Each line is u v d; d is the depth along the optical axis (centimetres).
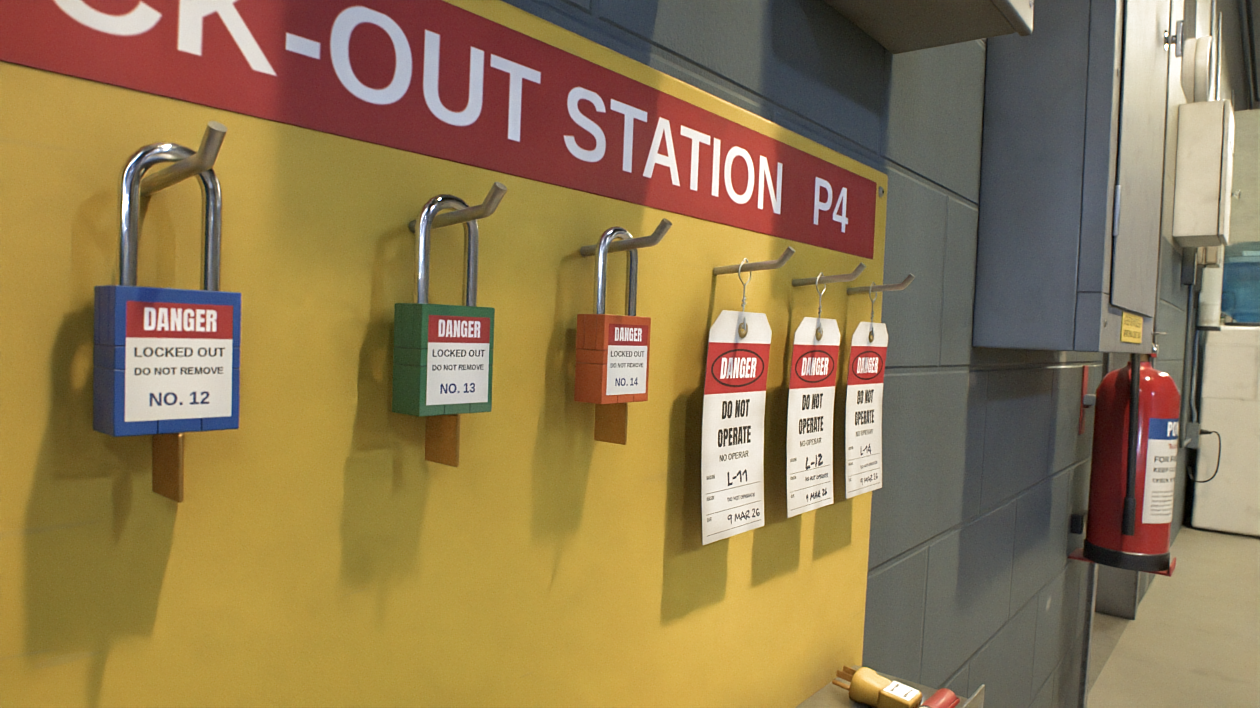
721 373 51.2
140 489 27.3
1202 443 376.2
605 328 40.5
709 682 56.3
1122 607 250.9
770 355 60.2
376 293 34.1
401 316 32.8
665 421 50.5
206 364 25.5
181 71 27.4
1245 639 233.8
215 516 29.3
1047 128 96.3
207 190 26.0
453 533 38.0
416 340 32.1
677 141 49.6
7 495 24.3
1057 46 95.4
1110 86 91.9
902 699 64.8
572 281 43.3
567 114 42.1
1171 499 152.1
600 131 44.2
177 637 28.5
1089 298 93.6
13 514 24.5
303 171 31.2
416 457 36.1
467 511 38.6
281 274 30.8
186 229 28.0
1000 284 100.0
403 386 32.7
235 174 29.2
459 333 33.3
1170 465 151.0
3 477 24.2
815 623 68.9
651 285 48.6
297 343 31.5
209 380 25.6
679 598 52.8
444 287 36.8
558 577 43.7
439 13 35.6
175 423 24.9
